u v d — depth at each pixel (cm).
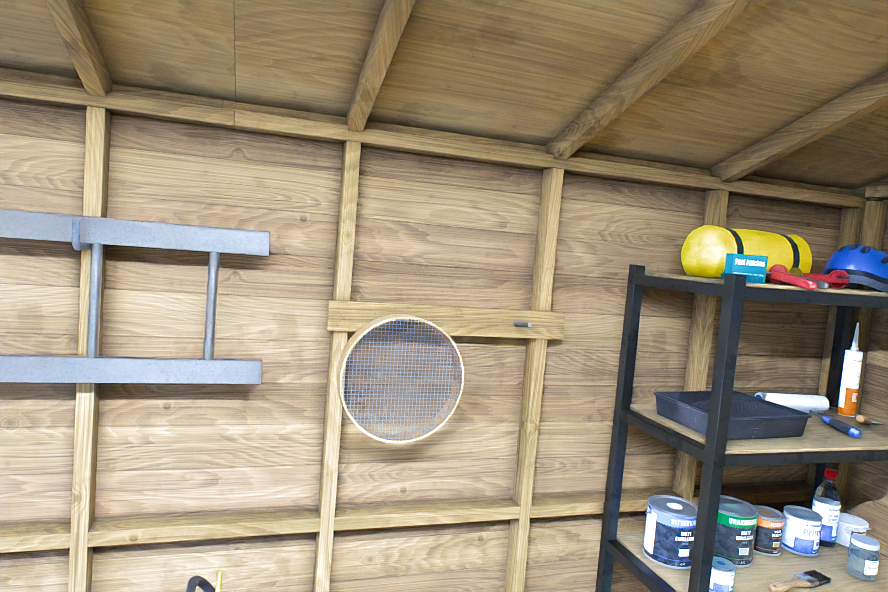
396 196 170.6
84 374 139.2
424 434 159.2
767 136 178.9
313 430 170.0
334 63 140.2
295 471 169.6
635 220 194.7
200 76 144.8
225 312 159.9
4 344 145.6
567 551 199.1
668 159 193.4
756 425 163.0
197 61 138.9
